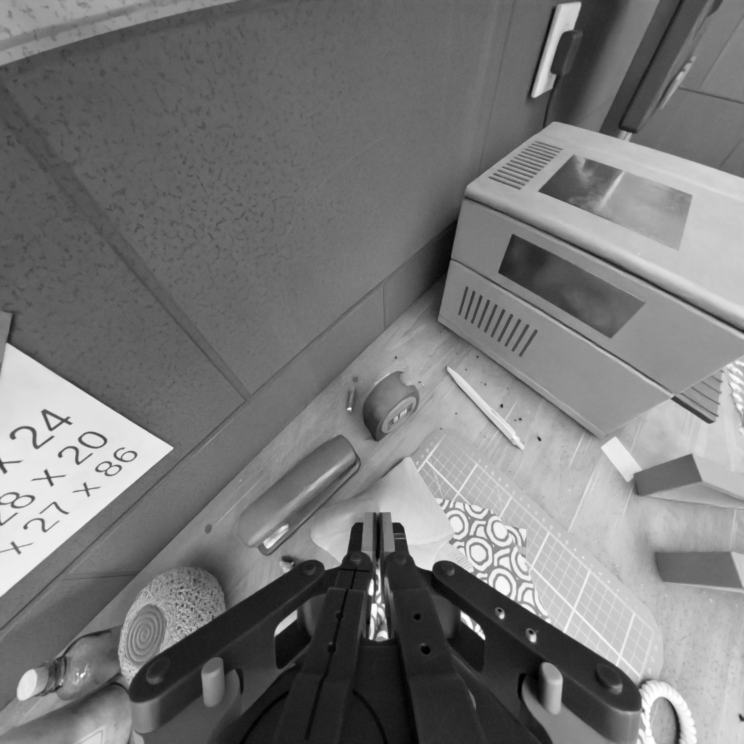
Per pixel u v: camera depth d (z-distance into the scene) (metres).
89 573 0.214
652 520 0.247
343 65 0.155
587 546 0.243
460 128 0.276
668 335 0.183
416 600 0.069
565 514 0.259
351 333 0.341
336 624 0.062
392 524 0.130
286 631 0.085
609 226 0.195
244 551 0.268
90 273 0.120
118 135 0.103
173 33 0.098
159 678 0.051
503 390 0.336
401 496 0.184
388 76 0.181
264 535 0.224
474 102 0.268
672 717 0.177
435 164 0.279
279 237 0.192
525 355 0.305
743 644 0.191
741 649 0.189
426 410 0.331
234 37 0.113
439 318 0.386
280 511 0.231
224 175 0.143
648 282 0.178
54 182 0.096
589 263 0.199
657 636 0.201
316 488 0.245
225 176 0.144
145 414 0.183
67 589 0.204
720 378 0.226
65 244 0.108
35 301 0.110
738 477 0.221
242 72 0.122
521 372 0.326
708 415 0.210
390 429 0.301
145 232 0.129
